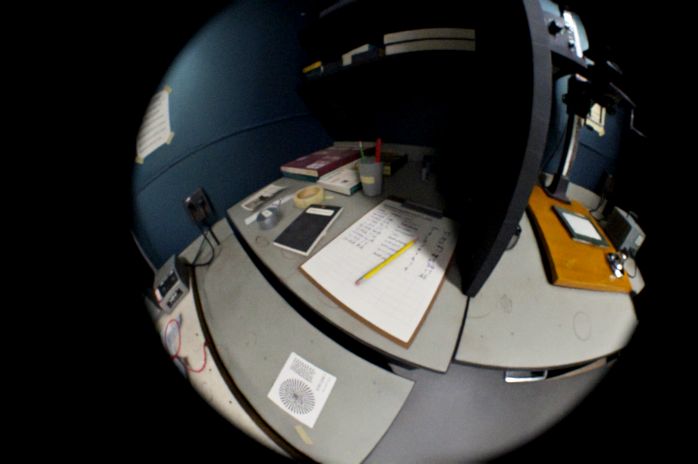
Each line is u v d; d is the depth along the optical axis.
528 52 0.054
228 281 0.276
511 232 0.133
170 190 0.162
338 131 0.885
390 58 0.358
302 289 0.216
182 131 0.156
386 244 0.303
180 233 0.215
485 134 0.399
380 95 0.672
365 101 0.719
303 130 0.697
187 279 0.179
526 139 0.091
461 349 0.142
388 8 0.297
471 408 0.337
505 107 0.157
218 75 0.191
